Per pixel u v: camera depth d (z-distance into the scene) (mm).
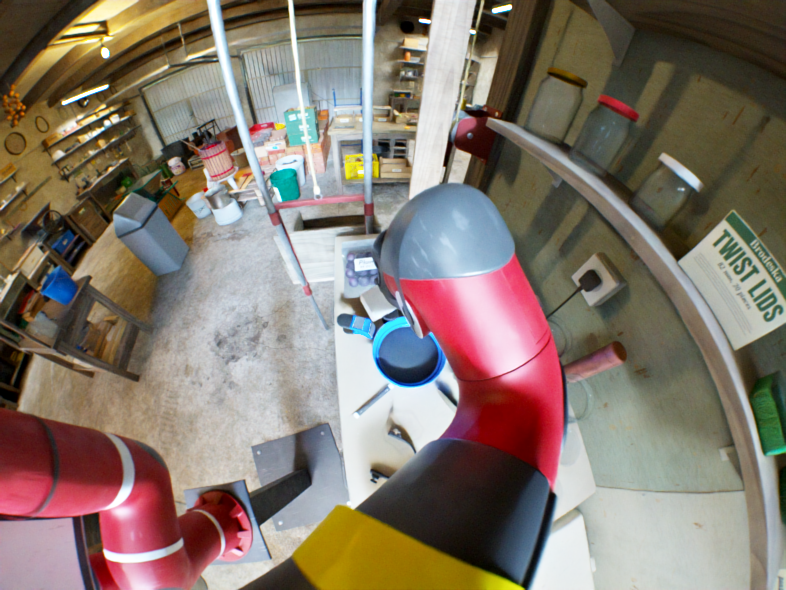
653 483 187
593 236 373
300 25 2166
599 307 378
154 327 1223
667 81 114
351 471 352
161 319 1275
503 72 442
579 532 256
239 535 283
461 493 60
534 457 74
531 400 104
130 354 938
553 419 93
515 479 62
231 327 1344
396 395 452
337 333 524
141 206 1084
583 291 382
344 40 2657
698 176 135
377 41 2753
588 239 387
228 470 828
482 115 605
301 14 1895
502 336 117
